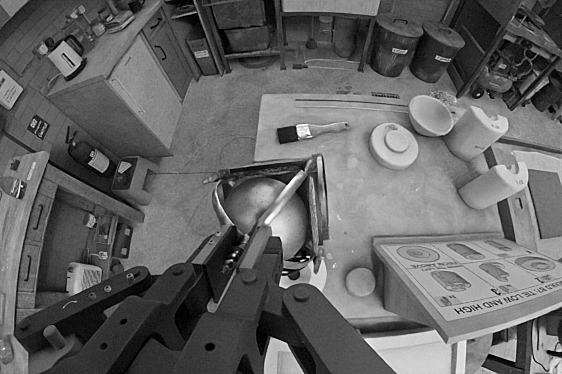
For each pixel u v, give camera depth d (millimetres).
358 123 665
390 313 473
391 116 672
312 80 1874
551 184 533
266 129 671
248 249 91
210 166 1609
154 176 1610
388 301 459
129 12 976
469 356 670
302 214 135
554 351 460
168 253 1393
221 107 1811
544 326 540
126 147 1505
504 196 434
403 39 1432
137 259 1382
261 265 86
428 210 557
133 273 70
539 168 570
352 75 1886
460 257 404
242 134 1693
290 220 126
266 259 90
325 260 529
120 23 949
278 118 684
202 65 1852
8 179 498
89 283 1000
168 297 62
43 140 904
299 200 138
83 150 1135
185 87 1766
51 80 844
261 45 1704
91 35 1072
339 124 648
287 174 159
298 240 133
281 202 119
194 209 1496
